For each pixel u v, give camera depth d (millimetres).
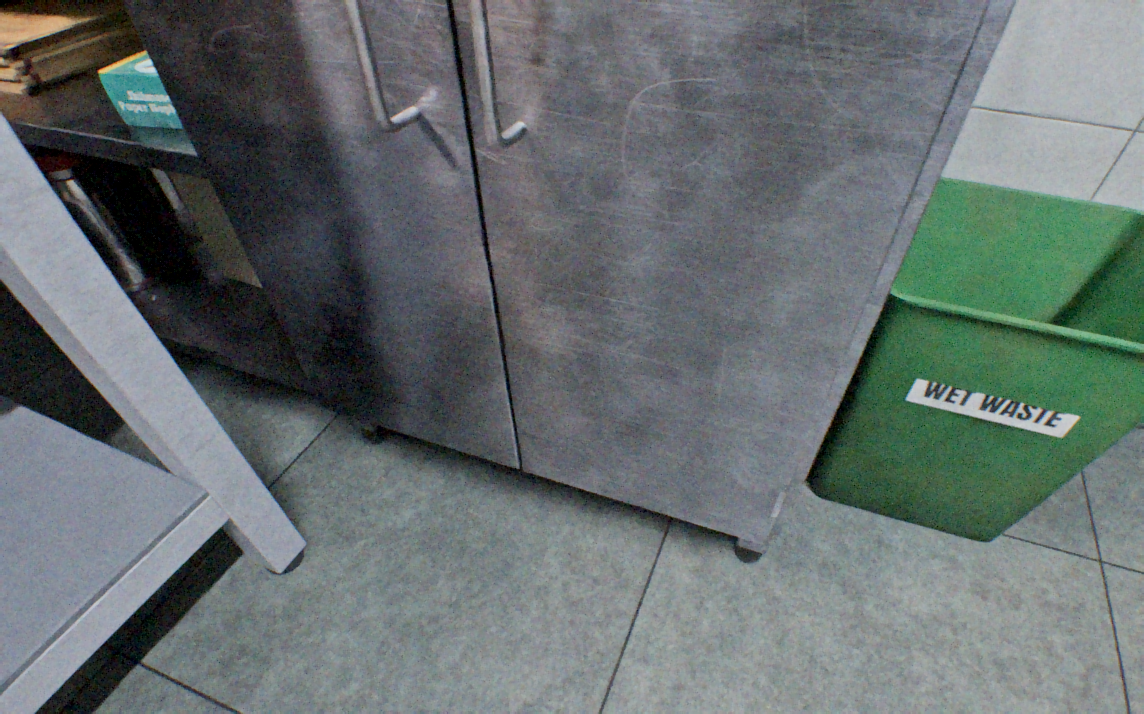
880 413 729
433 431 762
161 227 1125
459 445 763
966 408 673
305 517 871
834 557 830
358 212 535
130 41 817
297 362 858
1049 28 683
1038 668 722
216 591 788
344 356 712
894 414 722
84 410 1019
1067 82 712
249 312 940
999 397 649
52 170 828
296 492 902
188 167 605
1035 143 769
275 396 1045
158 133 626
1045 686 707
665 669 723
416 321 616
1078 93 716
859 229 385
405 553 832
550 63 380
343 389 769
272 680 709
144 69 605
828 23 313
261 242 615
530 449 710
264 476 923
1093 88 707
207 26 450
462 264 535
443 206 495
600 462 678
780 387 505
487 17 337
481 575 809
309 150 503
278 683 707
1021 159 788
